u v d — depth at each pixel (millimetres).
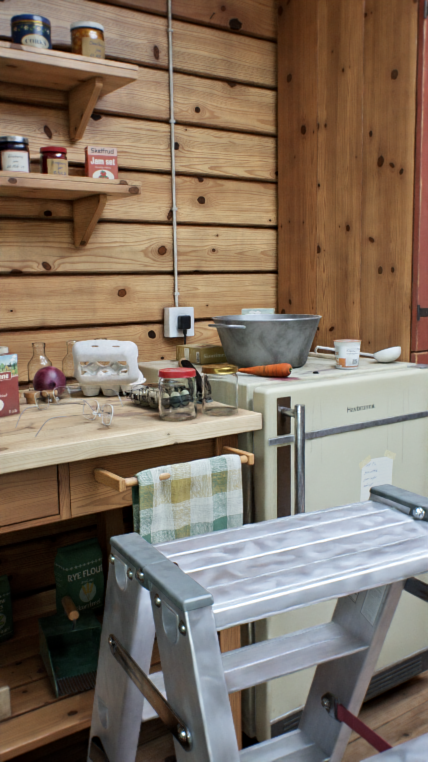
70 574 1757
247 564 788
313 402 1516
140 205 1955
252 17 2103
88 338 1907
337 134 1977
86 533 1965
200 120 2037
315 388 1515
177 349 1924
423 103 1739
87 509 1281
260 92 2148
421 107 1741
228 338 1714
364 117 1892
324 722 1164
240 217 2154
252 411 1449
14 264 1770
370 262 1922
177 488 1269
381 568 773
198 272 2108
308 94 2055
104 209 1894
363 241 1935
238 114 2111
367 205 1912
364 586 758
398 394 1672
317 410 1525
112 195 1750
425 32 1716
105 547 1906
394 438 1681
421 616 1815
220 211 2110
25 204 1770
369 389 1613
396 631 1762
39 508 1223
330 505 1579
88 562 1790
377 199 1881
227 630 1489
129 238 1946
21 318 1795
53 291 1837
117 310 1948
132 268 1961
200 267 2090
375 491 1000
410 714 1741
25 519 1211
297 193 2132
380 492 991
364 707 1773
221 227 2126
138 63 1914
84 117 1745
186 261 2060
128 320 1971
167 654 704
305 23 2038
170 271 2038
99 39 1704
